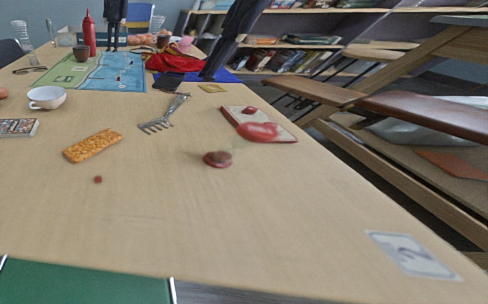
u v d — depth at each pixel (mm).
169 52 640
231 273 169
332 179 253
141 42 936
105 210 221
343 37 1752
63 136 339
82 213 218
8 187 249
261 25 1887
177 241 192
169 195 236
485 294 155
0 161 289
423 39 1746
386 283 162
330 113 1138
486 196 704
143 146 313
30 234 200
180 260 178
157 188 245
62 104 439
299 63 1974
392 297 155
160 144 317
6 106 435
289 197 231
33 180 258
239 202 227
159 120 375
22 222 210
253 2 352
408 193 790
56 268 381
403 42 1823
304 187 243
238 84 521
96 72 613
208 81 532
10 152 306
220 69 613
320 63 1929
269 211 217
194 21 1915
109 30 763
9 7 2001
